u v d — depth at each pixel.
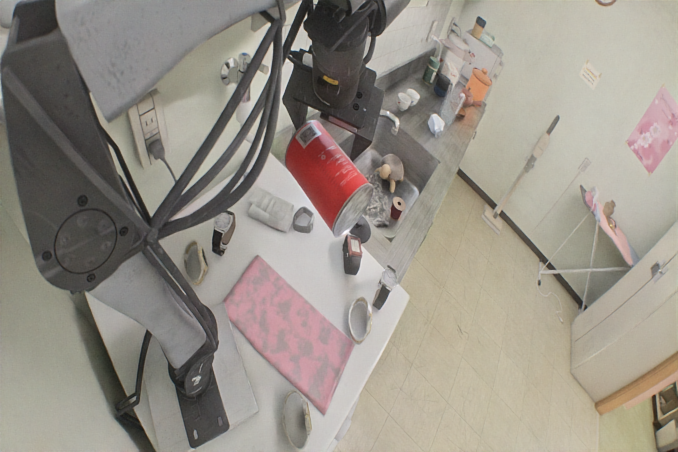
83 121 0.096
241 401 0.434
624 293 1.423
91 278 0.138
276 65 0.165
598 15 1.242
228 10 0.133
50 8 0.093
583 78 1.512
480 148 2.419
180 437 0.378
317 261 0.641
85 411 0.288
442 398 1.450
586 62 1.448
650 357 1.130
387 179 1.249
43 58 0.069
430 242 2.081
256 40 0.594
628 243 1.570
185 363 0.317
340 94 0.303
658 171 1.242
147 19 0.102
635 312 1.233
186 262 0.554
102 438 0.295
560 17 1.466
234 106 0.161
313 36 0.231
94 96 0.100
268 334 0.522
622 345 1.305
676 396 1.448
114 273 0.159
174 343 0.268
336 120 0.337
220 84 0.578
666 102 1.037
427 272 1.917
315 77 0.301
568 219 2.015
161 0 0.102
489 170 2.439
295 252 0.639
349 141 1.121
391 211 1.150
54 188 0.096
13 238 0.278
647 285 1.193
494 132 2.257
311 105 0.332
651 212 1.375
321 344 0.537
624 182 1.511
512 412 1.469
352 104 0.331
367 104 0.331
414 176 1.288
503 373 1.611
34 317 0.261
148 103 0.430
